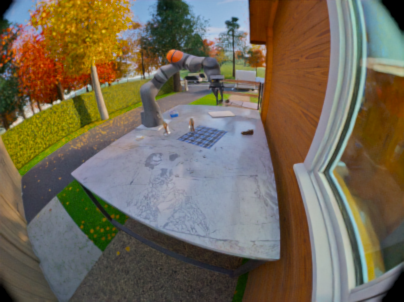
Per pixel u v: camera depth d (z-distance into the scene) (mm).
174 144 980
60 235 896
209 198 555
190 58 893
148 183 641
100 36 2526
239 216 467
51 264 537
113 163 795
